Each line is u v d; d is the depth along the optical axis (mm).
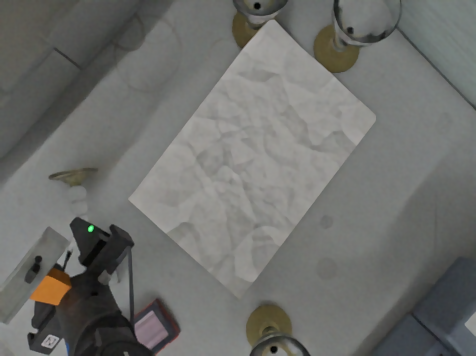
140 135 600
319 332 593
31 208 597
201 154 598
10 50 482
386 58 603
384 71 602
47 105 578
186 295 594
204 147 598
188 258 595
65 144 599
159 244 596
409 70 602
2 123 520
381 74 602
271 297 594
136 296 594
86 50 556
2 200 597
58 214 597
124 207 597
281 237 595
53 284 434
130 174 598
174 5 605
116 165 599
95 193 598
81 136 600
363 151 599
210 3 605
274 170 597
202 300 594
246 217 595
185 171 597
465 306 496
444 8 504
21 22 482
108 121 600
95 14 512
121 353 377
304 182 597
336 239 596
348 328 593
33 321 476
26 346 592
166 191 597
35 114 570
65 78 565
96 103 601
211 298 594
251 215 595
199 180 597
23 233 596
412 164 599
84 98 601
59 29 476
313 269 595
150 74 602
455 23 508
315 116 599
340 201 598
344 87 600
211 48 603
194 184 597
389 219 597
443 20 521
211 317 593
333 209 597
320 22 604
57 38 485
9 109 510
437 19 528
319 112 600
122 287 594
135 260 595
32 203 597
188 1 605
